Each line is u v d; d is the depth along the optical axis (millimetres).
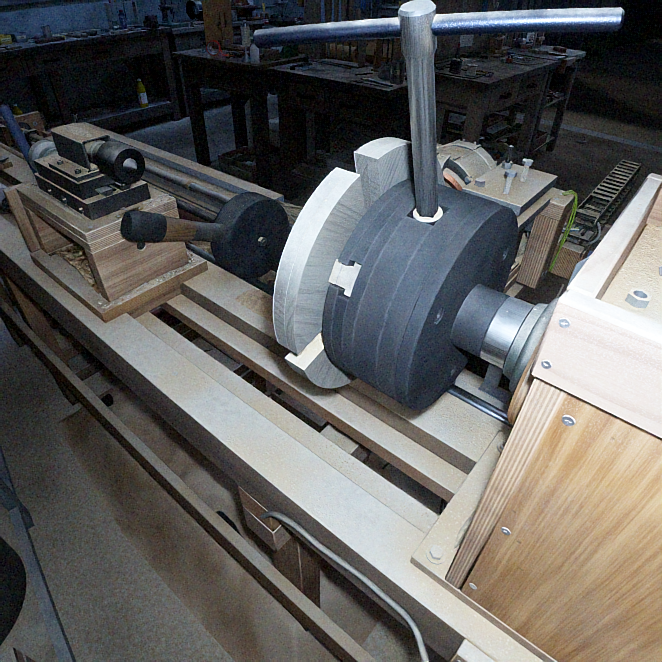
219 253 869
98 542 1348
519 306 371
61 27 3997
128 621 1183
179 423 699
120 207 771
